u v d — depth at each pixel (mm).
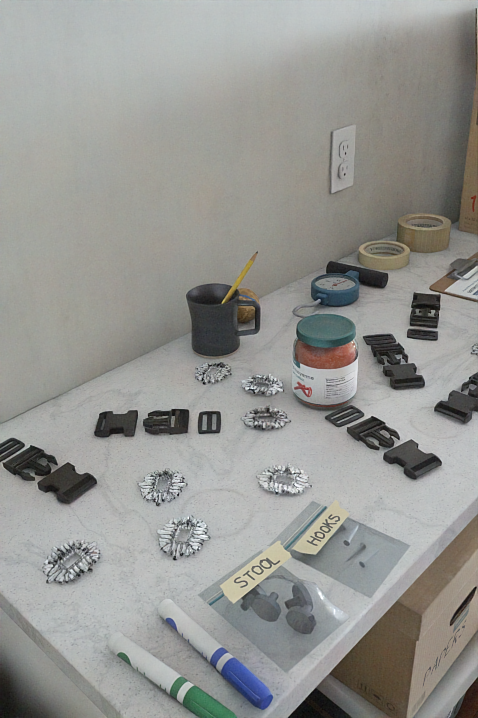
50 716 790
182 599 677
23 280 907
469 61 1546
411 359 1060
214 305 1033
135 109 948
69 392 1012
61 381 1005
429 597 996
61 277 948
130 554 730
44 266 923
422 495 794
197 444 892
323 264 1388
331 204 1343
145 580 699
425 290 1274
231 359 1079
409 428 906
